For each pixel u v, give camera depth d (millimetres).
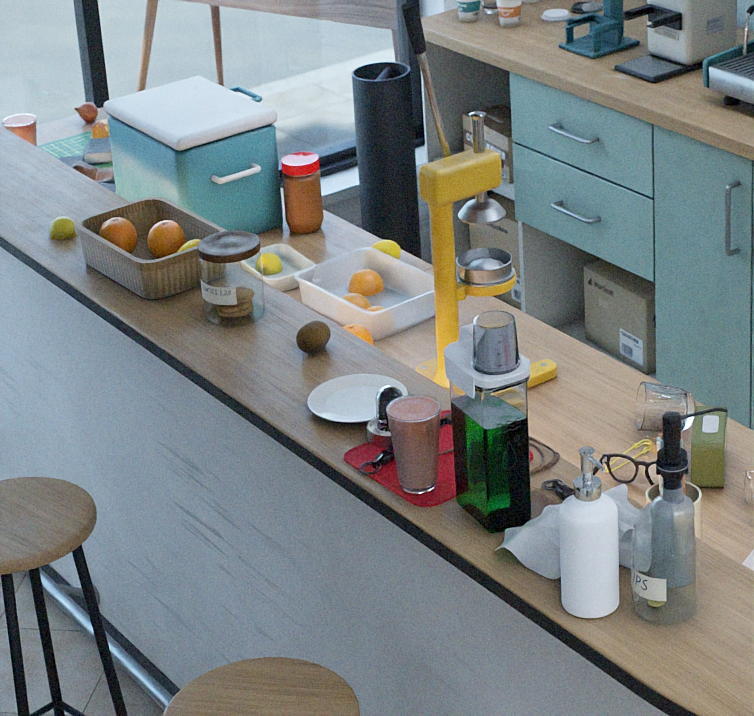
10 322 4741
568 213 5413
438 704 3446
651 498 3119
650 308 5514
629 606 2768
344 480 3168
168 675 4481
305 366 3515
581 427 3574
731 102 5011
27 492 3873
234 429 3848
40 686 4664
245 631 4057
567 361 3812
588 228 5422
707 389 5173
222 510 3995
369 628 3590
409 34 3514
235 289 3653
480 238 6090
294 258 4304
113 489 4465
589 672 3016
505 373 2860
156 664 4526
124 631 4643
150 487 4280
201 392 3931
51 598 4567
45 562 3666
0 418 4984
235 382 3480
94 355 4351
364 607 3585
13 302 4688
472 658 3305
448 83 6008
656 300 5254
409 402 3071
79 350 4417
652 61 5318
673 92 5135
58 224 4129
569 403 3659
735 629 2699
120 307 3802
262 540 3874
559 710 3117
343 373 3479
